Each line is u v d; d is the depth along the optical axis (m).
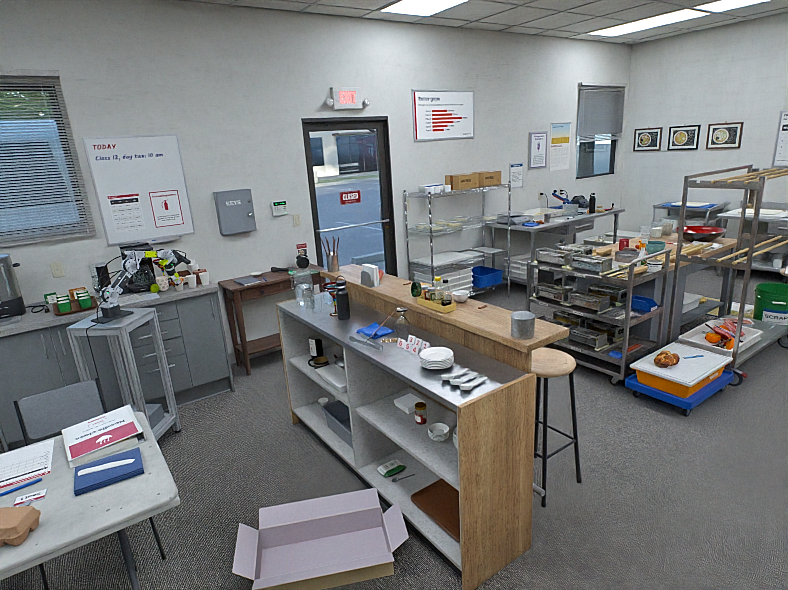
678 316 4.188
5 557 1.467
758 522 2.360
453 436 2.190
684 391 3.205
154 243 3.985
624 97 7.080
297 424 3.476
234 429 3.466
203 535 2.511
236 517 2.621
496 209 6.146
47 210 3.518
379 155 5.086
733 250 4.554
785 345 4.123
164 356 3.314
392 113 5.004
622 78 7.058
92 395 2.520
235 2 3.867
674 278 3.736
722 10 5.252
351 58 4.627
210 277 4.298
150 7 3.638
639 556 2.216
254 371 4.372
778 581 2.052
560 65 6.268
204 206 4.147
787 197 5.936
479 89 5.590
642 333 4.017
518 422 2.039
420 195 5.423
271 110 4.301
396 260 5.411
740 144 6.203
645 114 7.077
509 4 4.458
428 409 2.590
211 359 3.847
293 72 4.342
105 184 3.697
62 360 3.268
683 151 6.772
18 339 3.105
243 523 2.575
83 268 3.738
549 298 4.111
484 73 5.584
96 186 3.667
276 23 4.174
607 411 3.380
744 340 3.881
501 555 2.172
